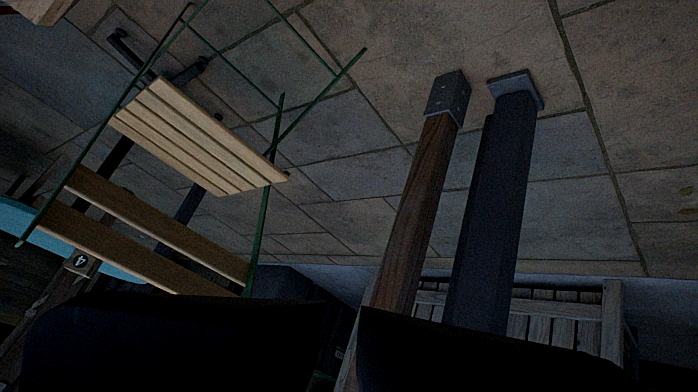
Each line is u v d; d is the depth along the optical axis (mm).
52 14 183
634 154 1194
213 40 1364
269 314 69
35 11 182
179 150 1053
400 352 79
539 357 57
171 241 795
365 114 1429
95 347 56
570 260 1827
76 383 57
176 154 1080
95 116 2141
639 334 2244
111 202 733
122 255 701
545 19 943
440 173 1016
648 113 1064
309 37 1217
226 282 3745
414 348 72
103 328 56
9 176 3794
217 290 824
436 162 1005
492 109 1225
